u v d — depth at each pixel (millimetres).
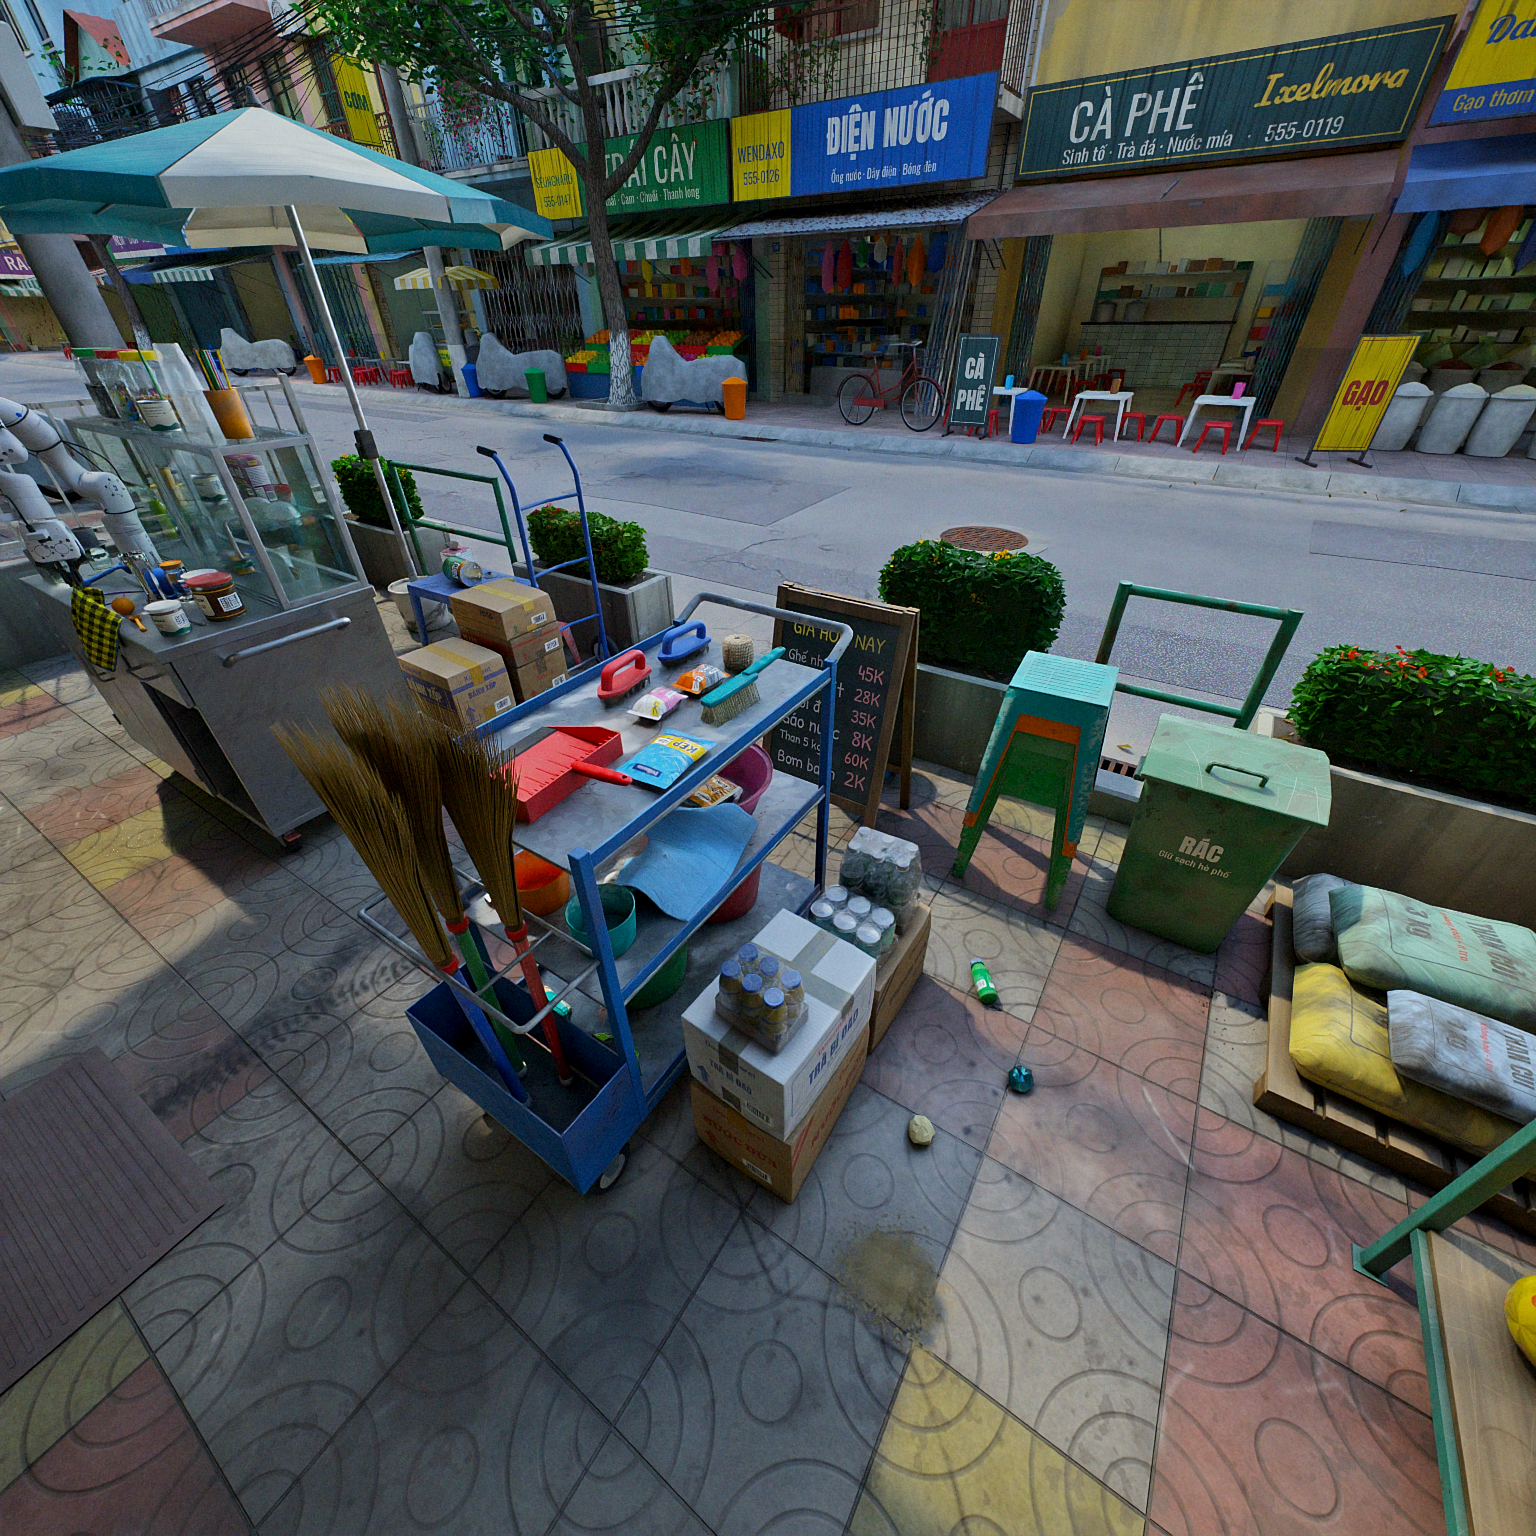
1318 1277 1331
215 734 2022
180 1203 1460
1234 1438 1147
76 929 2116
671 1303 1305
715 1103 1384
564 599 3659
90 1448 1156
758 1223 1416
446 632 4024
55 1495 1112
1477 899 1986
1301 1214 1422
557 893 1378
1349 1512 1078
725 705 1369
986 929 2070
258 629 2019
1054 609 2352
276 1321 1292
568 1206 1447
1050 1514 1077
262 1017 1844
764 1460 1129
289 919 2138
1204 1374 1214
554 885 1359
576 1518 1079
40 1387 1221
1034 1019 1809
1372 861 2089
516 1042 1564
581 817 1123
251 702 2075
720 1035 1261
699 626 1609
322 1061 1733
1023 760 1951
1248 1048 1734
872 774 2190
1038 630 2404
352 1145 1559
